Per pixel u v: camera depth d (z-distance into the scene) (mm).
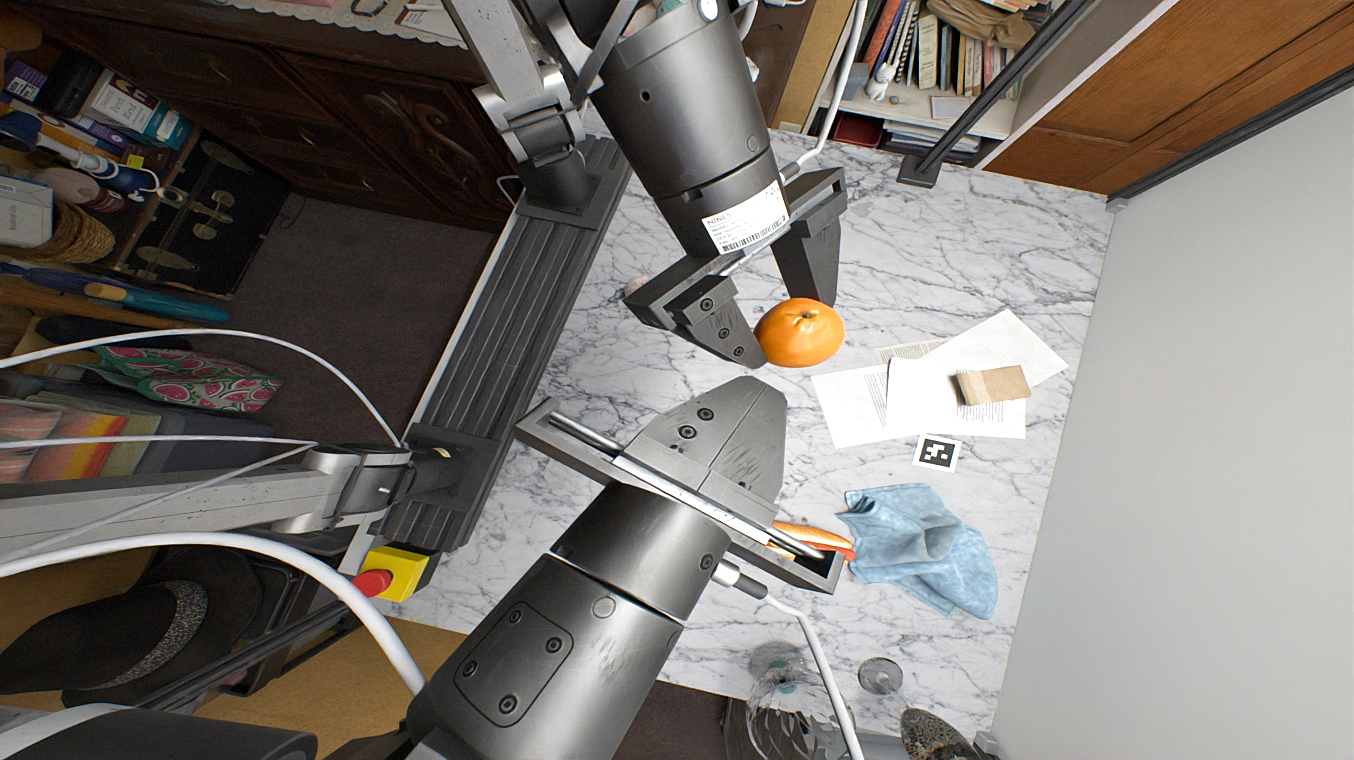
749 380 186
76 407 1028
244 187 1429
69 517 195
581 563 111
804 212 195
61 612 563
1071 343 572
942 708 501
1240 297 416
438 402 513
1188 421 420
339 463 326
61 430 957
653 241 591
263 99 1016
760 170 148
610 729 93
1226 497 370
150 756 83
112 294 1237
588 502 535
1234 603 341
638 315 187
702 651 509
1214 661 340
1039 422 555
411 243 1547
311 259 1535
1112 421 494
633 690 98
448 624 512
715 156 138
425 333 1494
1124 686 390
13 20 913
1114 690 397
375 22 786
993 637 514
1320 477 322
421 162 1180
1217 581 356
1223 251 447
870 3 881
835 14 856
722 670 506
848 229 596
